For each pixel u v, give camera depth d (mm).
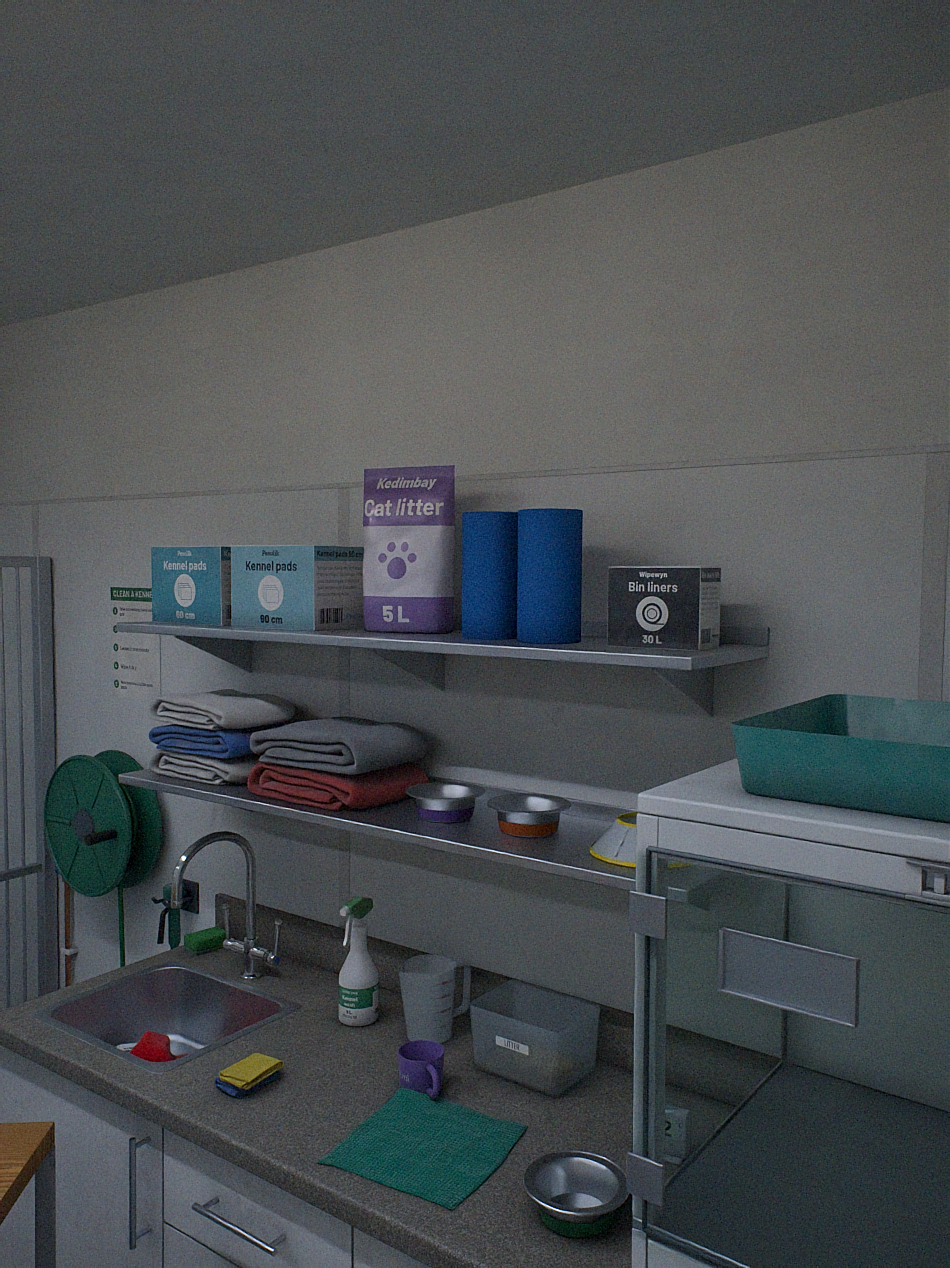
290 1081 1859
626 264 1844
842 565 1644
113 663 2817
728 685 1767
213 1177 1744
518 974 2063
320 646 2348
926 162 1547
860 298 1610
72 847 2743
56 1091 2018
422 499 1972
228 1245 1729
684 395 1790
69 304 2788
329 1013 2137
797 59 1437
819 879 1124
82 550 2879
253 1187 1685
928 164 1545
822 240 1640
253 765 2237
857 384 1618
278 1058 1944
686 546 1800
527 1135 1688
